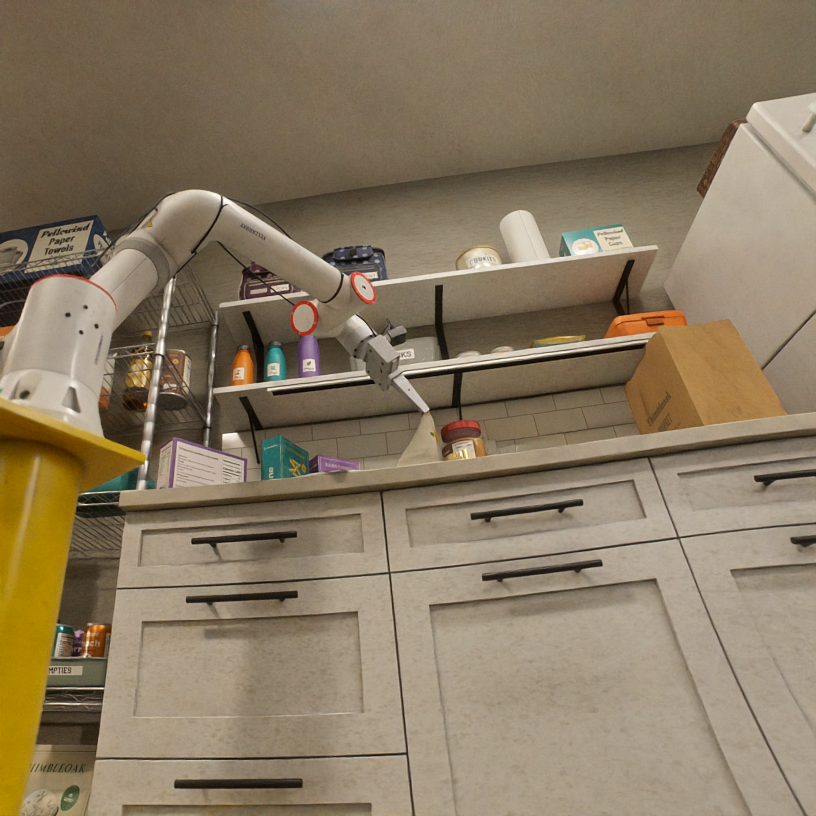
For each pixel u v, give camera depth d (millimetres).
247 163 2304
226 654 902
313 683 853
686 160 2198
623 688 771
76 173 2302
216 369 1995
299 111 2118
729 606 799
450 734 779
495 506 970
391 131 2198
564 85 2033
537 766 737
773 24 1847
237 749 807
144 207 2469
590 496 946
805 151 1138
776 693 732
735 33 1867
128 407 1770
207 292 2222
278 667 877
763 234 1288
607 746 735
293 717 822
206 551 1015
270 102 2083
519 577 885
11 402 517
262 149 2252
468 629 860
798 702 729
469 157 2302
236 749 808
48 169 2277
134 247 1009
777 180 1219
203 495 1047
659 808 691
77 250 1924
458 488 994
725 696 738
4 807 405
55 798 1008
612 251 1689
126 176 2329
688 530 872
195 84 2010
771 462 915
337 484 1015
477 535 946
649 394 1359
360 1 1784
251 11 1802
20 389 583
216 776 790
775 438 930
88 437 567
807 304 1180
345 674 854
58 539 534
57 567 524
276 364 1736
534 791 722
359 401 1704
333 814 746
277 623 919
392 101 2091
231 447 1792
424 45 1911
